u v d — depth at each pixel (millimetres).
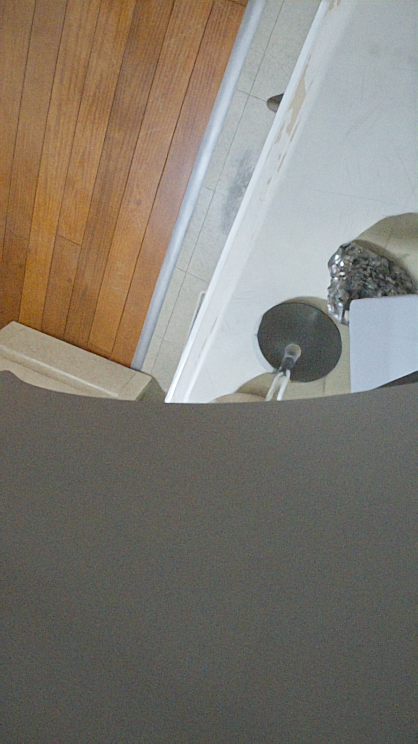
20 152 1325
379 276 268
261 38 1008
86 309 1527
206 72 1079
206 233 1276
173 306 1419
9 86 1236
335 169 271
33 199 1388
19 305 1607
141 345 1525
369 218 279
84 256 1431
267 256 310
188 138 1168
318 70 250
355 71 243
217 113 1115
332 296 265
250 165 1153
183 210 1262
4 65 1211
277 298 322
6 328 1590
